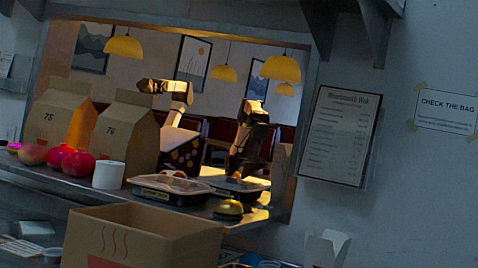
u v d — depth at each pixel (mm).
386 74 1367
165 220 1083
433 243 1295
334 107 1368
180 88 2244
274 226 1399
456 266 1276
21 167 1335
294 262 1376
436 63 1338
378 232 1330
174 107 2268
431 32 1349
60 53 1724
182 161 1573
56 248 1203
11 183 1599
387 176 1339
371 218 1338
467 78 1316
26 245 1234
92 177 1405
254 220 1272
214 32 1500
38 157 1378
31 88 1653
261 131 1680
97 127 1446
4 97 1686
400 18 1365
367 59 1383
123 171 1334
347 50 1399
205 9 1519
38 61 1656
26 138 1469
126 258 886
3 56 1696
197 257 969
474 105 1303
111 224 897
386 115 1356
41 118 1469
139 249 883
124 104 1484
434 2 1356
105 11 1606
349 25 1405
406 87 1351
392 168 1338
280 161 1577
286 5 1445
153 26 1604
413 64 1352
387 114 1355
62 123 1457
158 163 1527
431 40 1347
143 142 1442
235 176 1687
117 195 1246
